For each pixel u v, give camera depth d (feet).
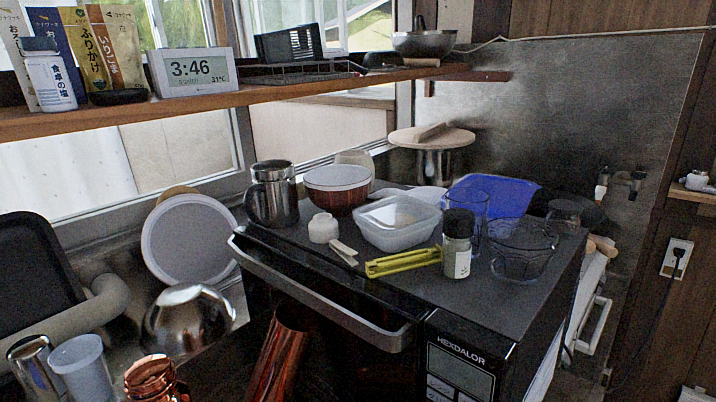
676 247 3.832
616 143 3.952
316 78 2.888
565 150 4.301
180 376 2.213
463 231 1.530
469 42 4.633
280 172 2.079
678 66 3.444
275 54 3.028
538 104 4.334
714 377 4.051
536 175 4.608
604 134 3.998
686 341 4.116
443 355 1.398
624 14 3.580
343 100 6.265
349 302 1.684
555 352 2.113
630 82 3.712
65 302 2.407
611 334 3.479
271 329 1.788
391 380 1.662
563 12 3.895
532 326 1.411
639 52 3.594
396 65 3.883
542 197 4.385
